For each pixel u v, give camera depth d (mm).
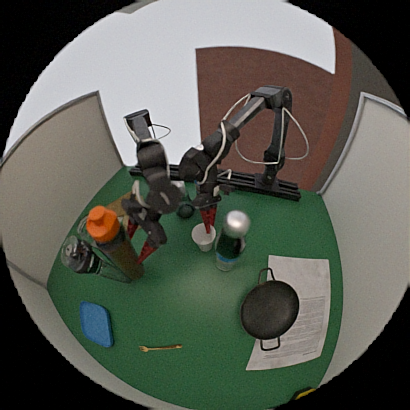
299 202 547
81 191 517
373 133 141
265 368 118
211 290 325
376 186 176
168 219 504
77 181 475
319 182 970
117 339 165
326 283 277
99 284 293
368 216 213
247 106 265
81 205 528
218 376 116
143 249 252
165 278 347
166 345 194
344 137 541
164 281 340
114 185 681
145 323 236
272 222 480
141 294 302
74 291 231
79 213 515
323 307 220
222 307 288
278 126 356
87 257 162
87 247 170
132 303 275
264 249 407
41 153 179
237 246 216
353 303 142
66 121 269
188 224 487
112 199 594
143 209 233
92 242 247
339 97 432
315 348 113
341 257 319
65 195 400
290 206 532
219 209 534
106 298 264
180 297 309
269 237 437
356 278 190
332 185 475
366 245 196
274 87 235
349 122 433
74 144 387
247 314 252
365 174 234
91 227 144
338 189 423
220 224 485
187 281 344
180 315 269
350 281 214
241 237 206
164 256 399
